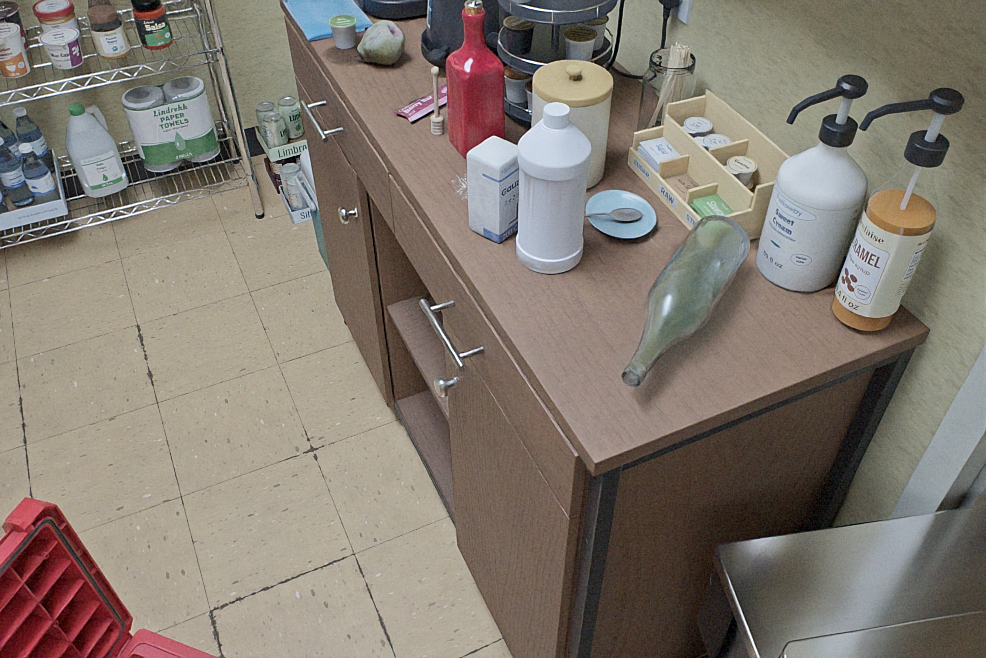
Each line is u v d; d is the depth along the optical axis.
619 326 1.068
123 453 2.051
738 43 1.238
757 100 1.238
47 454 2.049
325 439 2.080
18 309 2.400
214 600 1.785
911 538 1.046
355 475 2.006
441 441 1.929
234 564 1.844
